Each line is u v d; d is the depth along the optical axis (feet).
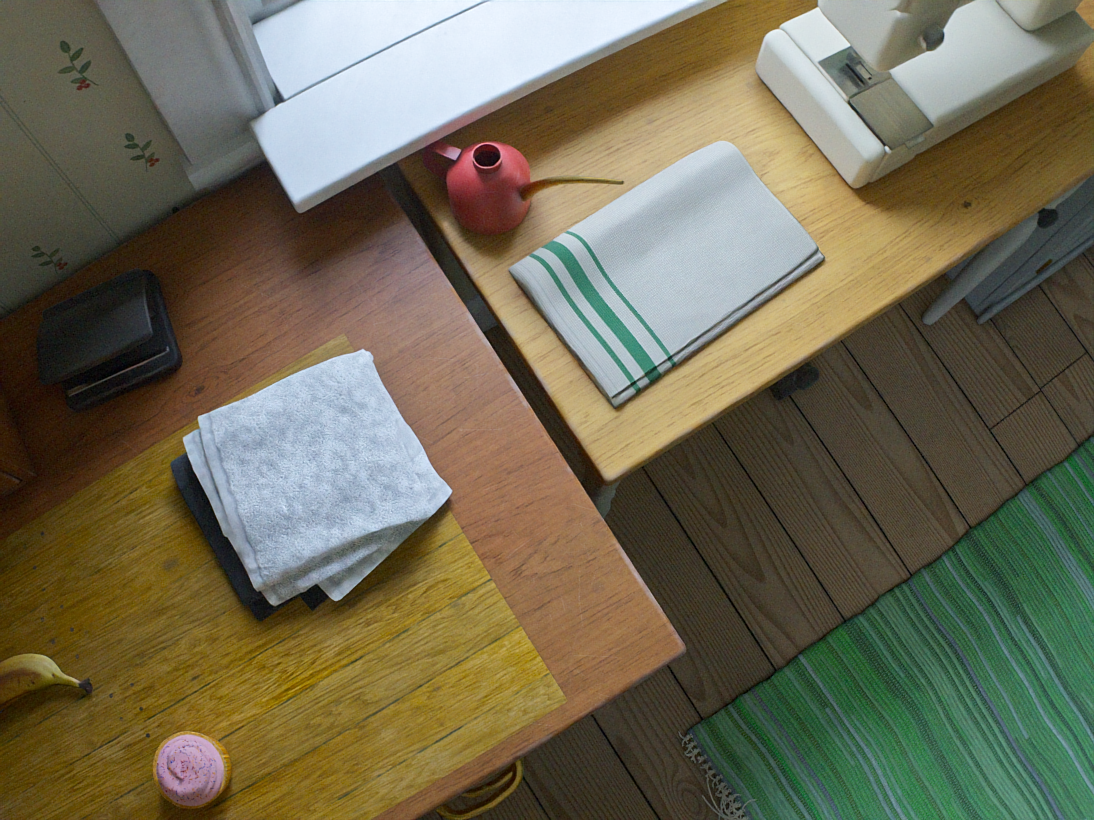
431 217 2.855
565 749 4.699
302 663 2.427
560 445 5.156
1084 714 4.721
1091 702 4.740
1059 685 4.770
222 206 2.809
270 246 2.770
